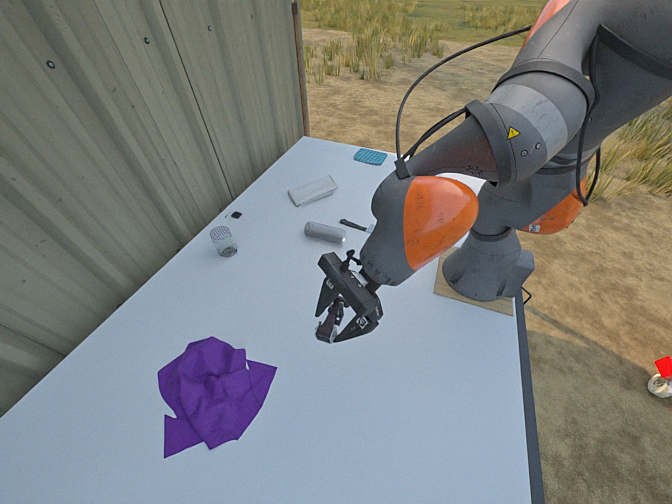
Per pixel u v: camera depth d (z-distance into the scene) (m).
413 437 0.670
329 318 0.549
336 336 0.521
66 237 0.756
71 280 0.814
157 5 0.820
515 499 0.596
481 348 0.829
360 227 1.185
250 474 0.616
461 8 13.920
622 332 1.770
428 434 0.675
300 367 0.780
